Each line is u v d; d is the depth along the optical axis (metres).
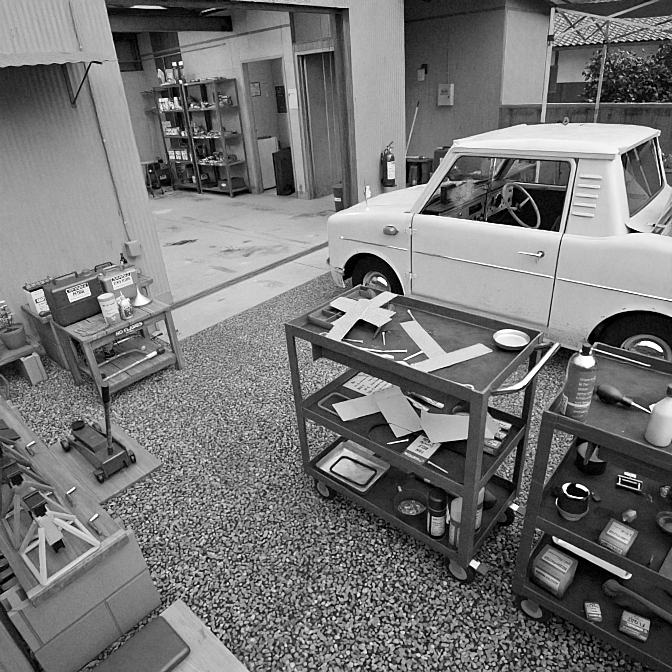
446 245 2.948
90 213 3.505
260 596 1.724
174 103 8.237
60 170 3.275
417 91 7.435
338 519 2.017
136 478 2.281
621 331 2.505
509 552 1.815
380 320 1.675
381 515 1.805
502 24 6.259
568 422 1.155
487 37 6.444
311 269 4.720
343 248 3.530
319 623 1.626
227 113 7.989
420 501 1.851
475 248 2.825
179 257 5.383
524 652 1.487
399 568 1.789
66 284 2.769
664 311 2.274
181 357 3.163
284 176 7.729
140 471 2.323
